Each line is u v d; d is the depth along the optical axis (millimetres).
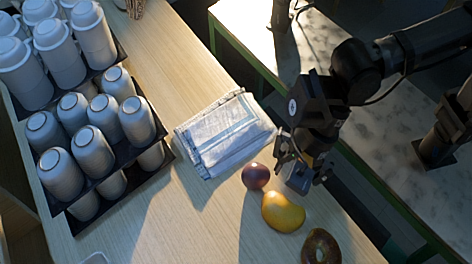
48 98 723
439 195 732
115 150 709
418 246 1520
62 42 670
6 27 674
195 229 713
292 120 502
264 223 720
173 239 702
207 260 678
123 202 749
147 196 756
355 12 2487
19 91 666
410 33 454
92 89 806
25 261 676
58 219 726
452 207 716
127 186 766
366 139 817
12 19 692
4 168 798
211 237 704
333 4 2540
